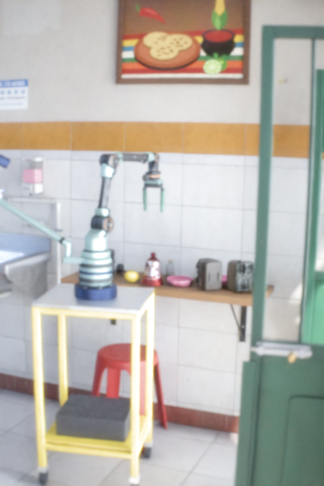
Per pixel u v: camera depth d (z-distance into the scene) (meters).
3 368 3.684
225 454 2.985
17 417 3.327
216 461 2.915
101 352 3.082
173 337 3.253
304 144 2.869
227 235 3.069
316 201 2.710
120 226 3.265
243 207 3.019
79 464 2.854
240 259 3.065
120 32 3.089
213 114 3.008
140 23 3.054
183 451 3.013
